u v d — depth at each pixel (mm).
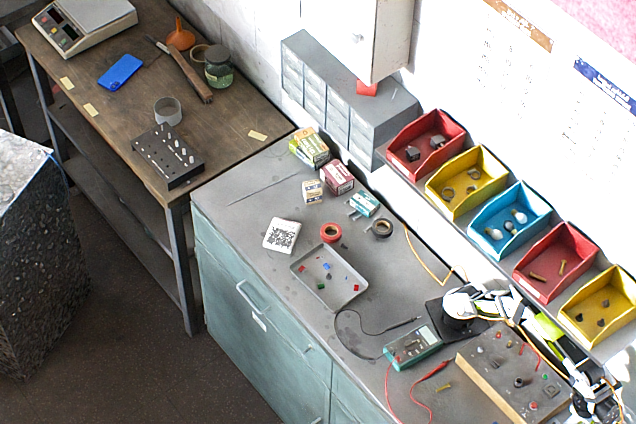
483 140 2699
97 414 3885
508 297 2700
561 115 2387
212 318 3827
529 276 2556
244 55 3615
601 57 2189
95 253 4291
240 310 3496
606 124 2278
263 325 3374
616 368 2738
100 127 3543
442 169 2671
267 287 3167
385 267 3178
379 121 2807
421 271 3170
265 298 3228
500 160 2682
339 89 2872
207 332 4083
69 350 4036
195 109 3589
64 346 4046
